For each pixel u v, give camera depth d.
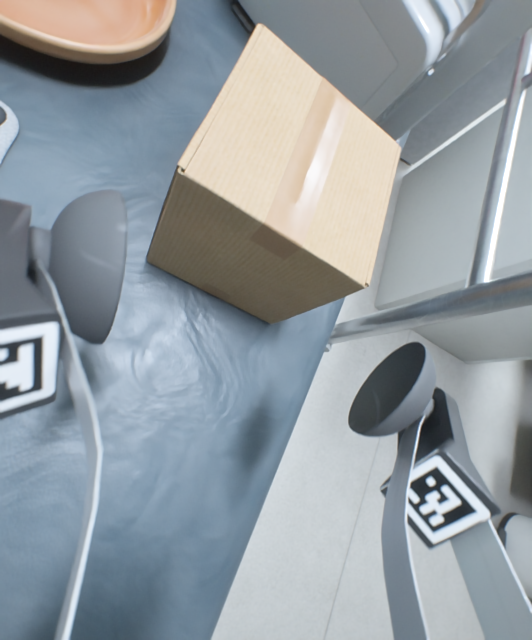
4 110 0.189
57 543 0.167
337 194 0.161
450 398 0.110
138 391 0.198
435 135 1.456
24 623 0.156
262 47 0.157
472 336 1.305
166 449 0.199
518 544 1.348
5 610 0.154
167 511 0.192
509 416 1.642
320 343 0.270
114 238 0.068
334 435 1.134
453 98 1.289
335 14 0.242
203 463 0.207
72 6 0.214
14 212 0.065
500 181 0.301
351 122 0.177
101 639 0.168
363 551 1.100
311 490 1.053
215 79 0.269
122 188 0.216
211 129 0.134
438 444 0.094
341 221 0.159
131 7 0.236
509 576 0.074
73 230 0.068
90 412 0.054
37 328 0.053
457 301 0.258
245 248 0.159
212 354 0.224
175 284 0.221
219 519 0.205
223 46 0.279
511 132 0.331
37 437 0.171
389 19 0.222
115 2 0.230
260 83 0.152
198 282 0.218
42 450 0.171
